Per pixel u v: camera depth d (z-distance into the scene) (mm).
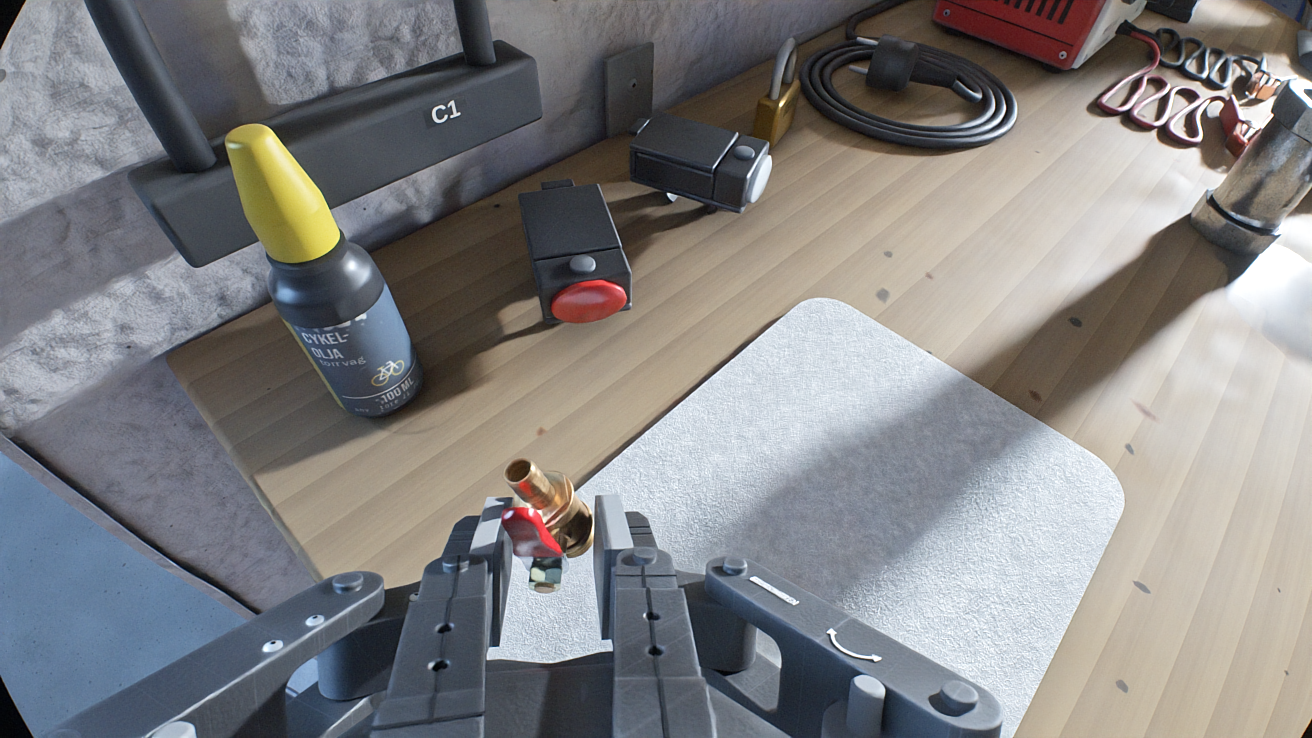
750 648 122
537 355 275
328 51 253
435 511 225
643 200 353
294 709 105
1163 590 219
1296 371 293
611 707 84
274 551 397
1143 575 222
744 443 246
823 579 212
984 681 193
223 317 285
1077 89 476
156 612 969
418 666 82
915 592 210
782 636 107
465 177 340
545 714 82
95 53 194
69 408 253
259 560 391
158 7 202
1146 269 337
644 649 88
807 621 106
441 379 263
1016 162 401
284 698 92
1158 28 579
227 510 349
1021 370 284
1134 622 211
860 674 94
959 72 467
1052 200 375
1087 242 349
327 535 217
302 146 217
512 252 318
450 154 263
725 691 119
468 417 252
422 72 253
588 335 284
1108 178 395
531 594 203
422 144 250
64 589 977
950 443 251
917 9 564
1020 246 344
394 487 230
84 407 258
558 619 199
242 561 381
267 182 168
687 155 315
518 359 273
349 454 238
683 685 77
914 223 352
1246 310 319
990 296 315
